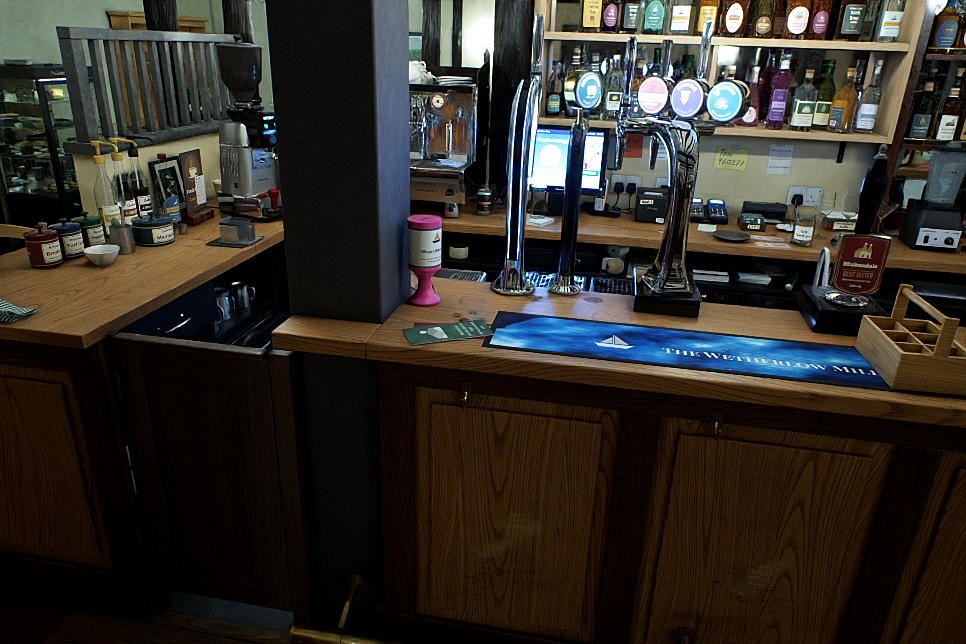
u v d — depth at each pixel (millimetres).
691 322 1789
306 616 2084
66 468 1996
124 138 2686
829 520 1636
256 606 2224
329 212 1625
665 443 1658
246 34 3461
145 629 2122
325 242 1655
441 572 1925
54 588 2197
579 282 2241
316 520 1988
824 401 1442
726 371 1513
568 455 1706
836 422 1537
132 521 2040
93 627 2123
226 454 1912
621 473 1691
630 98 1913
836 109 2918
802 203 3223
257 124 2771
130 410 1915
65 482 2018
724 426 1612
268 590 2075
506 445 1730
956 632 1684
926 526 1609
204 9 8040
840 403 1437
